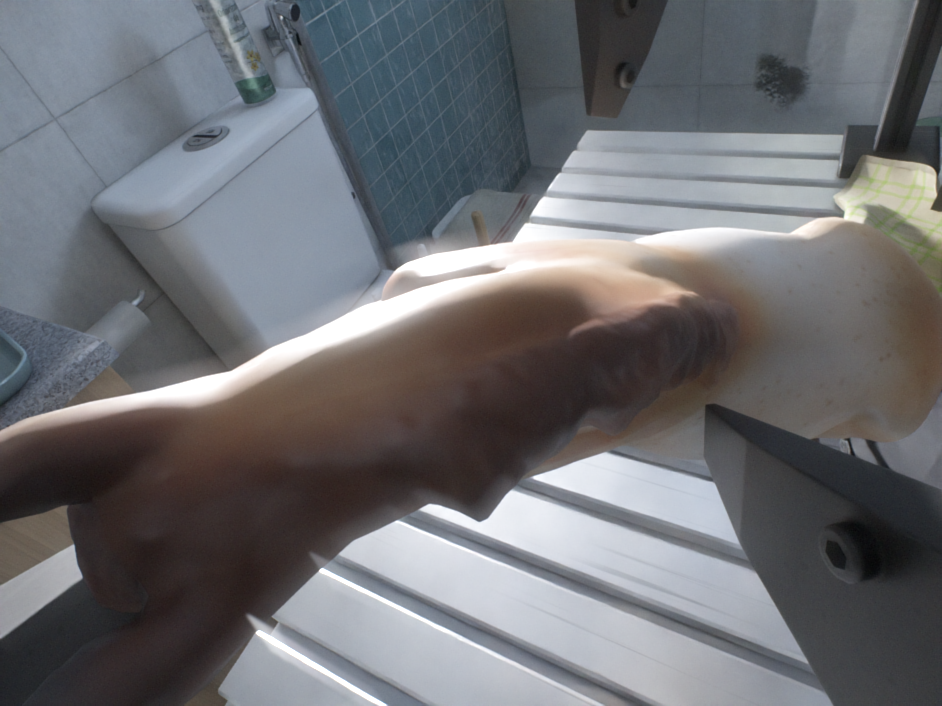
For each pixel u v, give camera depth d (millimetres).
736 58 1625
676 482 292
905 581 55
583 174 520
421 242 1661
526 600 268
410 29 1442
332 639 276
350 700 255
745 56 1612
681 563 264
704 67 1680
